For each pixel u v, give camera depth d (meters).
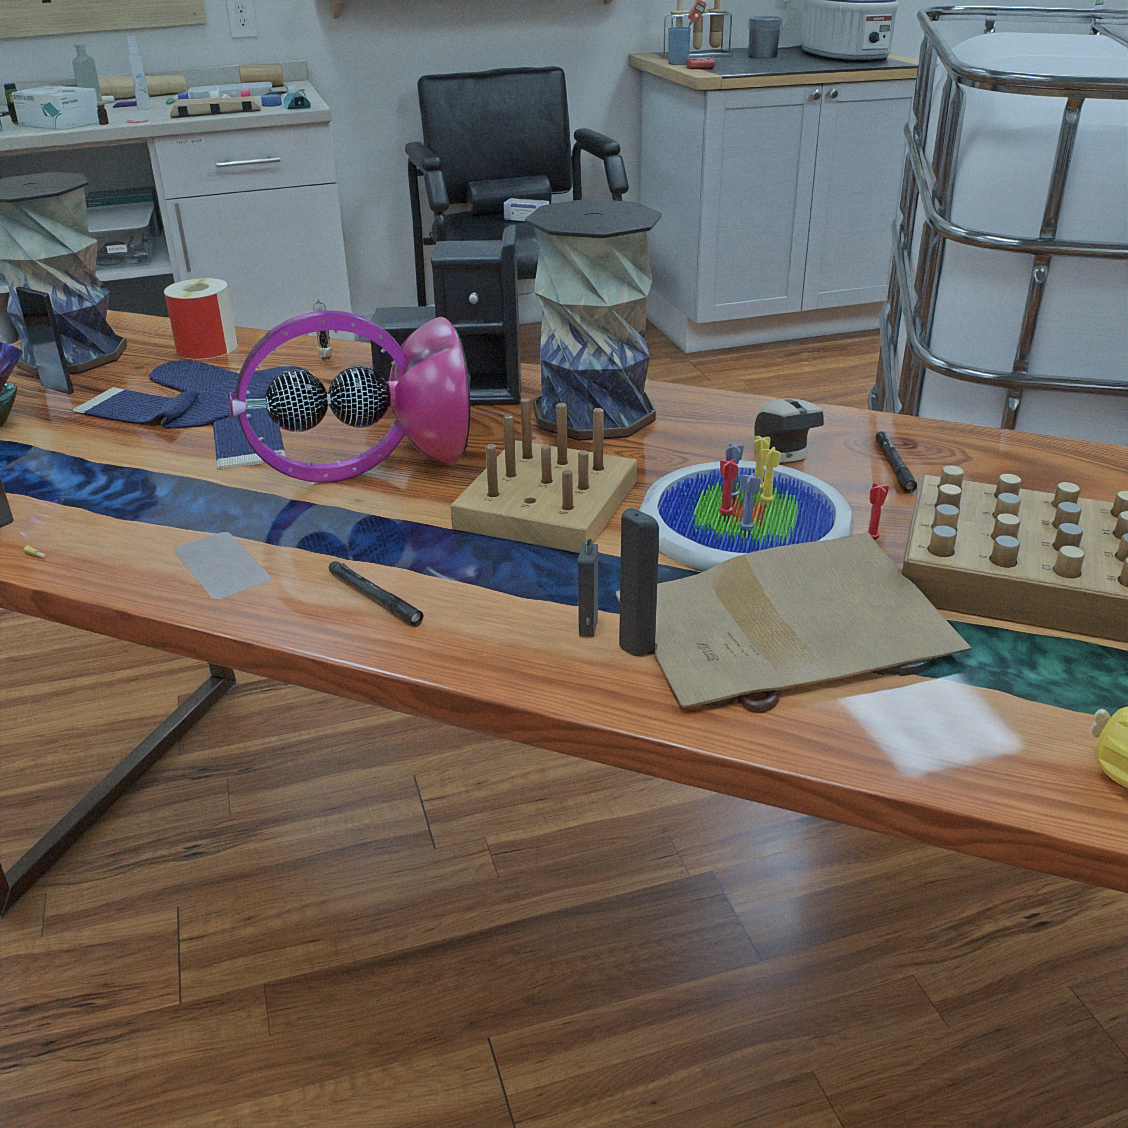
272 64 3.381
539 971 1.663
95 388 1.684
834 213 3.613
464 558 1.238
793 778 0.934
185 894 1.801
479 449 1.473
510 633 1.114
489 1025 1.585
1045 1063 1.508
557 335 1.448
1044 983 1.620
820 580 1.163
